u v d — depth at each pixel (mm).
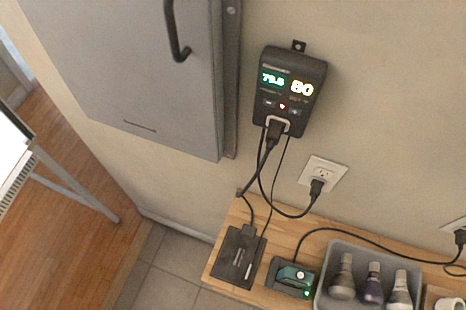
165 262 1447
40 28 369
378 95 315
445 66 244
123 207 1606
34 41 491
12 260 1400
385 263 603
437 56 240
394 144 371
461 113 279
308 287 552
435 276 583
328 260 613
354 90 324
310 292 581
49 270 1389
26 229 1507
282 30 295
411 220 529
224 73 371
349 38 270
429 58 246
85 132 819
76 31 348
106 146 848
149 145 706
